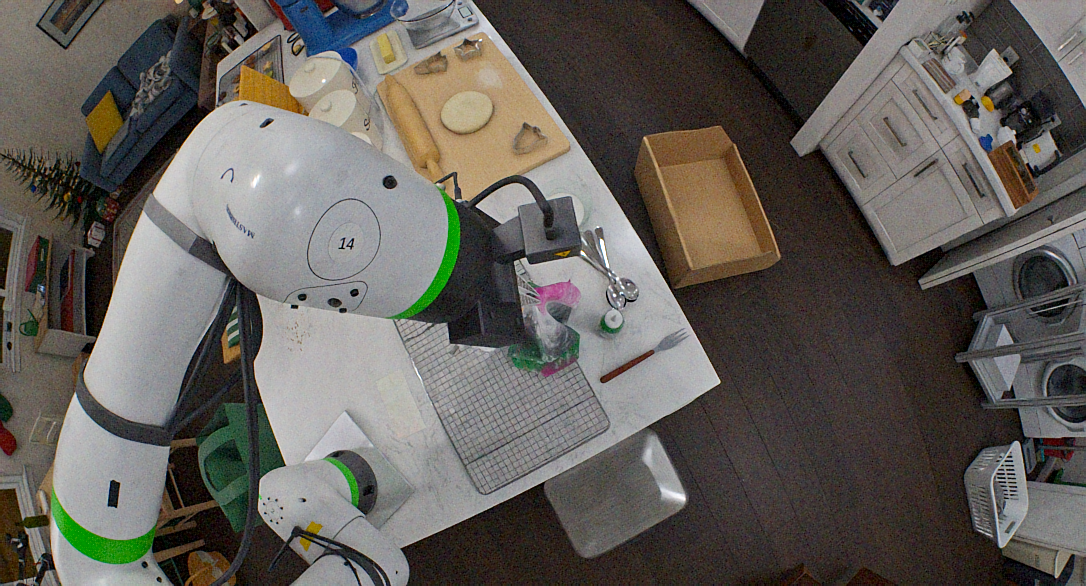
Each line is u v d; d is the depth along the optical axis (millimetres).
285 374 817
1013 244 1024
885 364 1689
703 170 1820
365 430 798
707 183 1811
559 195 822
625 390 799
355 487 701
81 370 163
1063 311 1074
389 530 770
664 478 1033
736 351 1715
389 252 202
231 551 1623
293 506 531
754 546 1601
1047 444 1422
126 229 1919
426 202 225
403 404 803
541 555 1621
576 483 1036
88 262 1918
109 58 1248
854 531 1587
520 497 1656
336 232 166
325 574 424
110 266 1891
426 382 808
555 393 801
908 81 1032
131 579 177
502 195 857
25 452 959
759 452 1656
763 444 1660
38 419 857
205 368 225
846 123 1484
